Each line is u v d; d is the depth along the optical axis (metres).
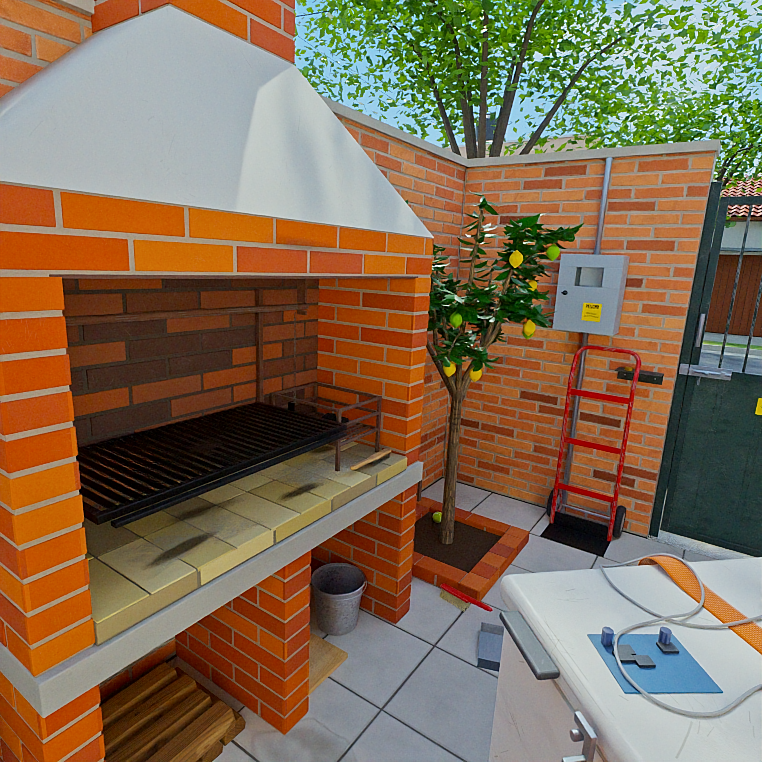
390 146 2.698
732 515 2.937
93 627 1.096
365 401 2.001
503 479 3.631
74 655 1.075
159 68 1.169
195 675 1.973
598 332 2.960
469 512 3.214
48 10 1.364
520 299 2.377
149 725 1.646
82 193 0.942
